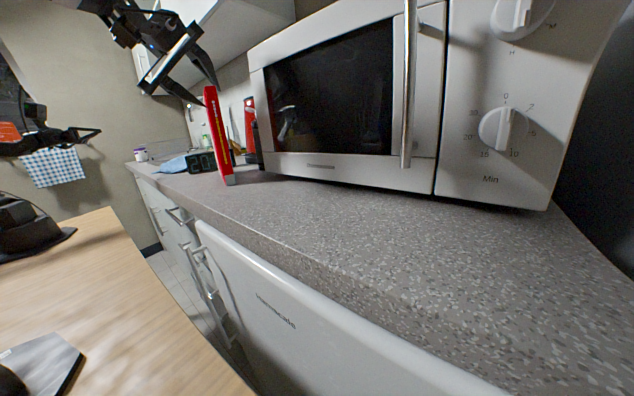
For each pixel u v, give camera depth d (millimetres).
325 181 386
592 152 223
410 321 123
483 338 93
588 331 83
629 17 211
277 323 286
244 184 425
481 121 174
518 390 88
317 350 229
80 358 197
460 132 197
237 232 264
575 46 124
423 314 114
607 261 119
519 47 143
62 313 263
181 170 678
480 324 97
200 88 1431
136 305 280
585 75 125
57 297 296
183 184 489
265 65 346
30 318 256
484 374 98
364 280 141
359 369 183
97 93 1288
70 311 267
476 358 99
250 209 289
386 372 157
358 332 168
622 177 176
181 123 1805
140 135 1567
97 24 1196
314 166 351
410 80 177
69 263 396
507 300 107
